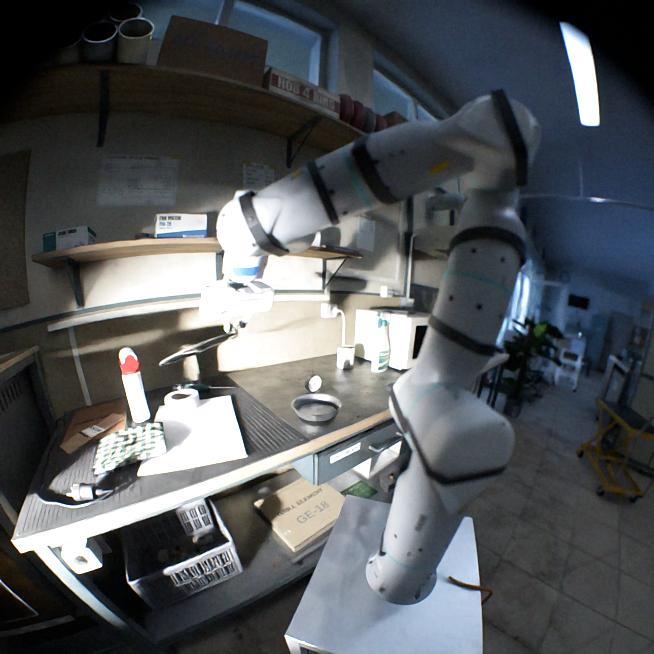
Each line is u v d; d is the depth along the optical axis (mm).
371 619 378
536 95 836
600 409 1623
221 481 496
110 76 236
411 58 885
